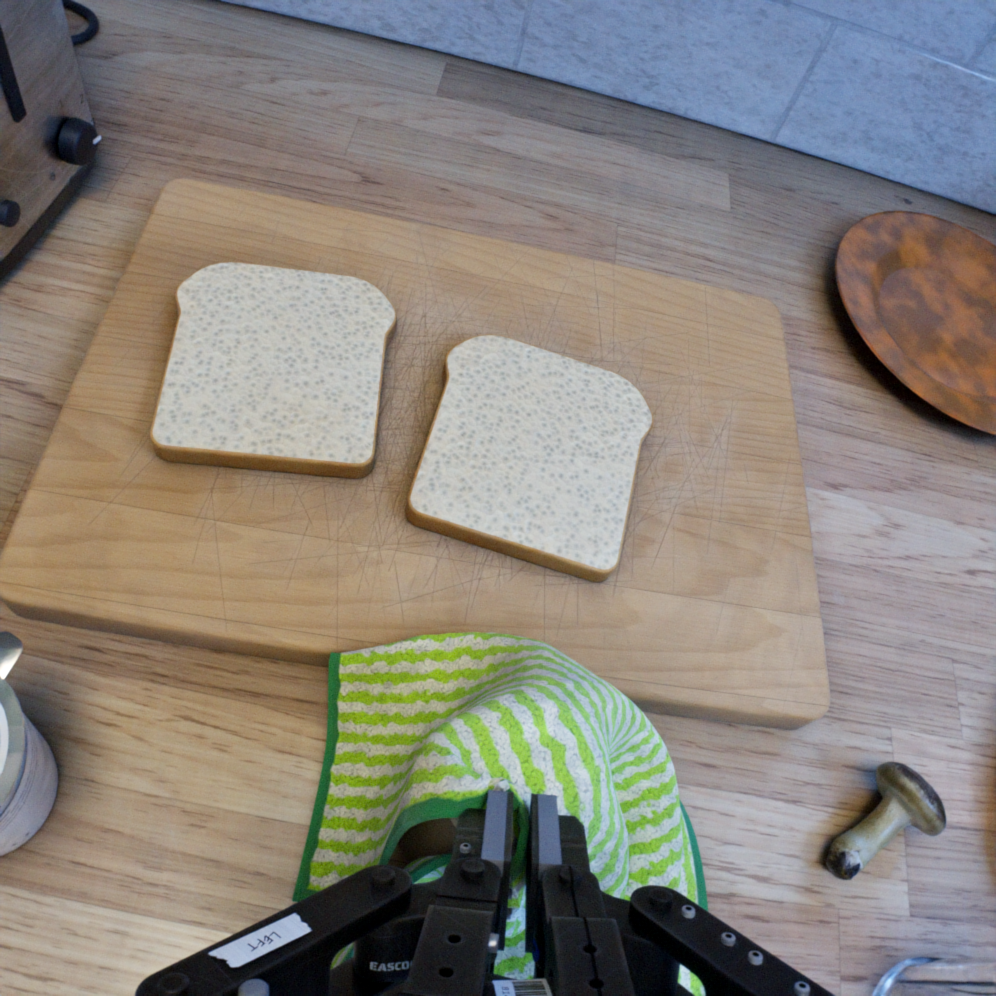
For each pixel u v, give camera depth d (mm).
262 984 128
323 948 141
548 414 383
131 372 365
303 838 304
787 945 317
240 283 387
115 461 342
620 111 575
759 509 395
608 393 396
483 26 546
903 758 367
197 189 429
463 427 370
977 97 530
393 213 478
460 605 340
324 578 335
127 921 278
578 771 226
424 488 350
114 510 331
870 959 319
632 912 157
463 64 567
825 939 320
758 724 357
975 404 474
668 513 383
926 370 492
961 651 403
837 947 319
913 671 391
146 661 325
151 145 470
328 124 508
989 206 603
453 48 563
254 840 301
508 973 269
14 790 244
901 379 463
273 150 486
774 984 134
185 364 358
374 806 304
